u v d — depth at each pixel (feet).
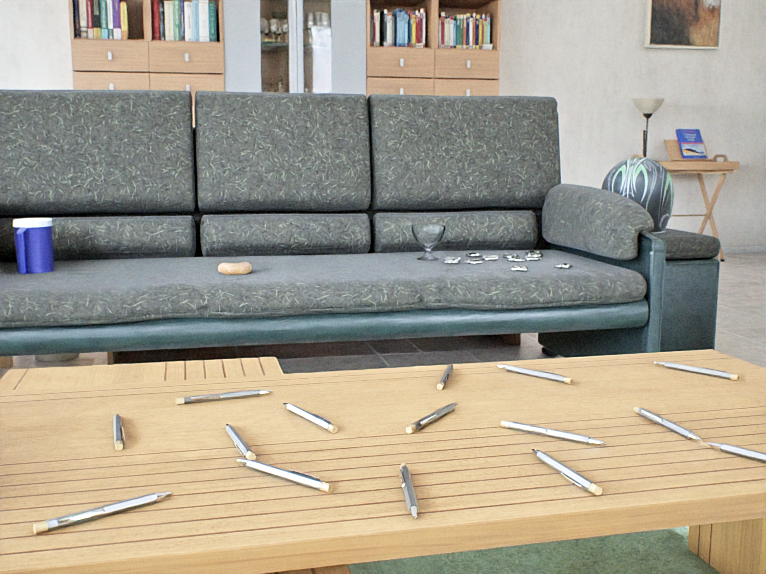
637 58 19.568
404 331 7.569
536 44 19.019
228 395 4.108
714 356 5.000
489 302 7.631
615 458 3.341
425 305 7.585
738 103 20.269
